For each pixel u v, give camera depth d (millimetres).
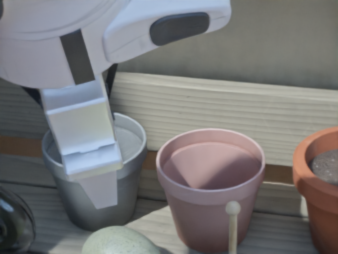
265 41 961
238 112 970
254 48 968
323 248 866
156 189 970
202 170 917
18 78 452
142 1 440
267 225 916
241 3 942
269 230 910
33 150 1117
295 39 951
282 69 975
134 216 935
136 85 980
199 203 829
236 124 979
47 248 900
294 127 964
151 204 950
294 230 908
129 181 883
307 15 933
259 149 870
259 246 891
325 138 872
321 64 961
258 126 974
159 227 920
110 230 828
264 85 963
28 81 452
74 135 509
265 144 985
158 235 910
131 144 928
